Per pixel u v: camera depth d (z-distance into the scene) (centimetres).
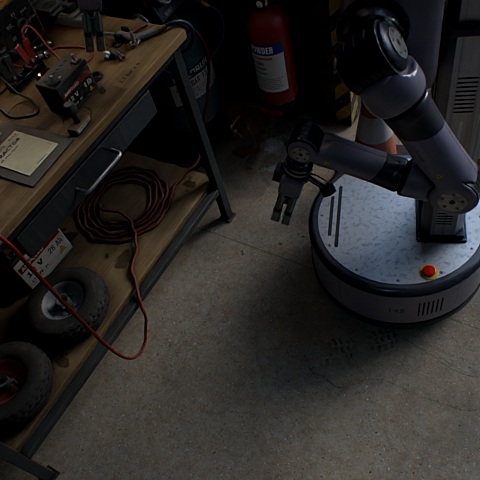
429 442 148.0
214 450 158.3
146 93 144.3
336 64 92.7
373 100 93.8
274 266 190.9
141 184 198.8
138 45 146.1
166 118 209.5
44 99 133.1
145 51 143.8
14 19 147.5
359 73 91.0
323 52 201.4
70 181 131.0
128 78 138.3
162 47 143.3
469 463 143.2
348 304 163.5
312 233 164.2
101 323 167.3
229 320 182.0
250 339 176.5
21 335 170.6
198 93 203.9
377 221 161.4
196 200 188.9
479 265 148.3
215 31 221.1
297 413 159.7
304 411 159.6
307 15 192.5
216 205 212.6
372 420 154.3
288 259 191.4
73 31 156.9
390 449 149.0
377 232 159.2
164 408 168.7
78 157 128.0
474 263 147.7
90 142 129.8
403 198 164.3
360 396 158.9
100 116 131.5
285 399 162.8
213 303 187.1
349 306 164.0
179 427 164.3
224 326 181.1
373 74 90.4
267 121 234.5
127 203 194.6
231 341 177.4
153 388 173.3
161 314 188.7
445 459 144.8
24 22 149.2
